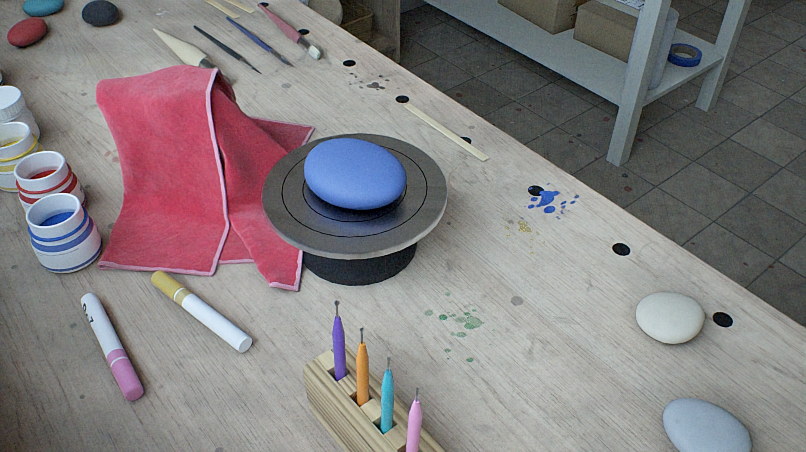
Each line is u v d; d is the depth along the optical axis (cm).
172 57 100.5
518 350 62.5
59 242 66.6
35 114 89.8
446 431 56.5
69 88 94.4
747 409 57.9
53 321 64.6
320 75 96.8
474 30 287.3
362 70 97.9
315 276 69.0
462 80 258.6
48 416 57.2
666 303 63.6
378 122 88.5
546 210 76.2
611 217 75.5
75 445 55.3
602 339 63.4
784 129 236.9
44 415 57.2
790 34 287.6
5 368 60.6
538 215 75.7
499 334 63.8
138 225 73.5
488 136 86.4
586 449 55.3
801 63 270.2
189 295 64.9
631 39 219.5
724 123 239.0
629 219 75.3
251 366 61.1
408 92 93.7
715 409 55.4
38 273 69.1
